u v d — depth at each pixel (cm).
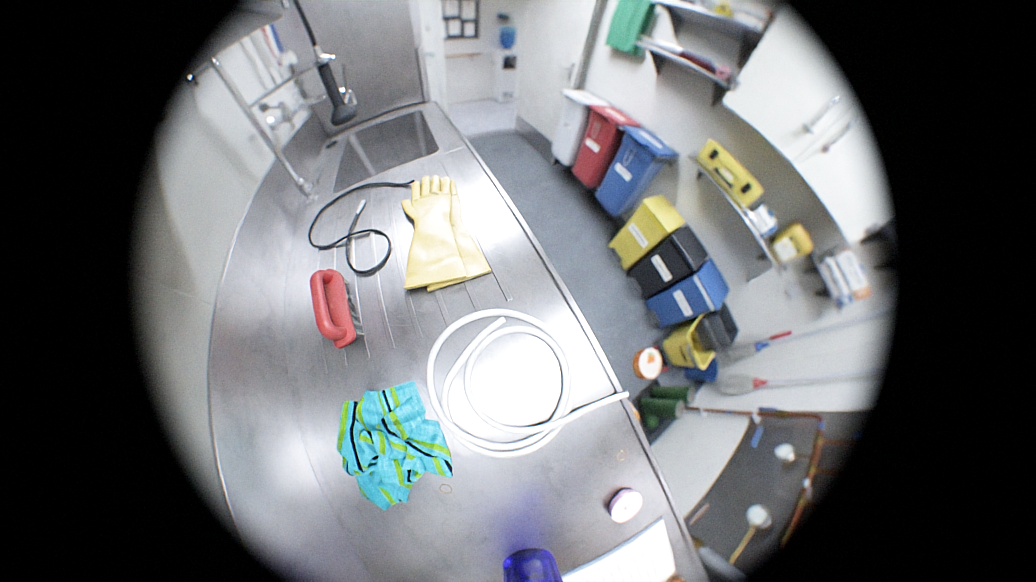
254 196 20.9
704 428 61.9
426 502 16.8
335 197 41.1
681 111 69.1
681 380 107.5
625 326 124.7
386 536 11.8
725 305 83.8
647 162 87.4
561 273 138.3
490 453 21.5
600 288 135.9
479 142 205.4
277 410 15.2
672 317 106.6
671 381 107.4
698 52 39.3
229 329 12.0
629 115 101.5
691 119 66.6
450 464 19.9
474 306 32.0
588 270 141.3
